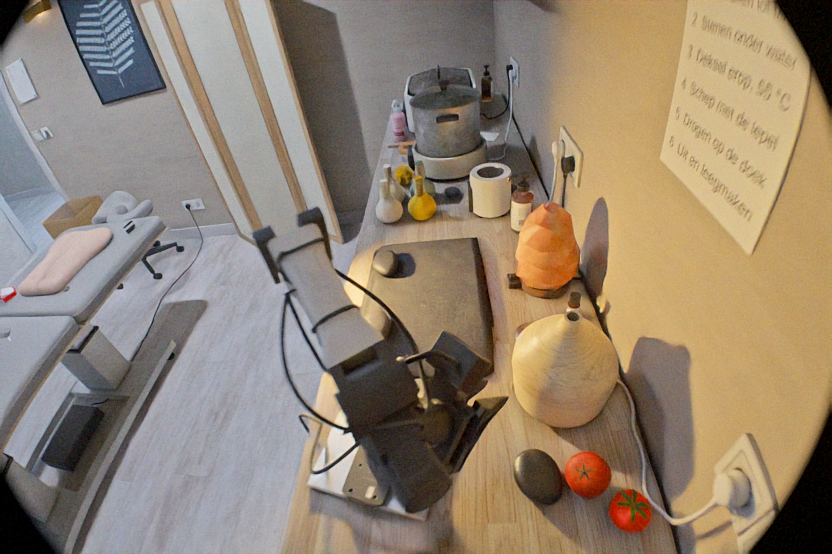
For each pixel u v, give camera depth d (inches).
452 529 21.02
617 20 22.70
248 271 103.68
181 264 111.60
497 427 25.36
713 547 15.07
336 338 15.90
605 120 27.04
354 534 21.53
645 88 20.56
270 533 53.06
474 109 47.72
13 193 190.59
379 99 91.56
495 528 20.70
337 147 100.01
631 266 24.96
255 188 99.87
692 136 16.48
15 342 53.27
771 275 12.40
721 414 15.59
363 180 105.59
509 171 41.49
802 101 9.72
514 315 32.50
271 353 80.15
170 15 72.07
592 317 31.03
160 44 80.61
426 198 44.33
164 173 107.95
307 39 83.86
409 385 15.17
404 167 51.02
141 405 72.09
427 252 40.02
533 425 25.05
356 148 99.85
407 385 15.15
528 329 25.09
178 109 95.59
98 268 65.94
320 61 86.79
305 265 17.76
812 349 10.33
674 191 18.85
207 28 77.28
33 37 82.85
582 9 28.38
